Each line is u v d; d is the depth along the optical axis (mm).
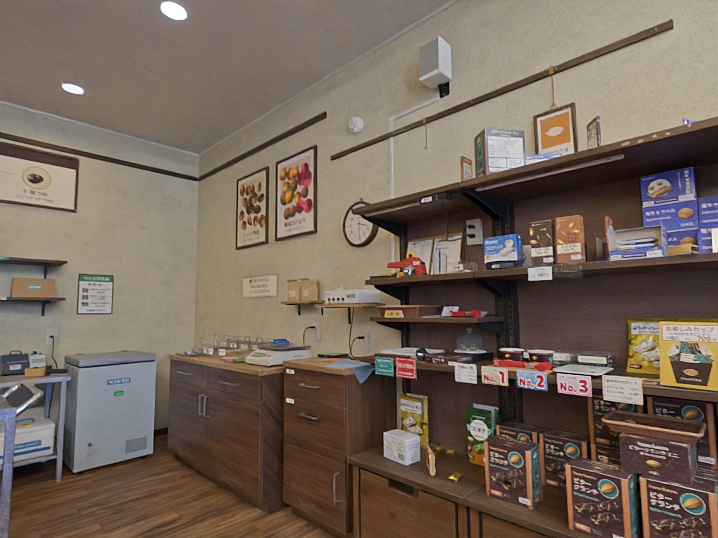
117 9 2176
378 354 1925
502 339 1819
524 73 1850
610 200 1564
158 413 3757
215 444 2612
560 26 1751
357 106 2603
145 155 3830
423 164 2214
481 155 1581
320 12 2213
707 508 1065
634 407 1372
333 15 2236
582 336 1604
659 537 1127
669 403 1307
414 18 2266
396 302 2289
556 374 1391
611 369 1383
